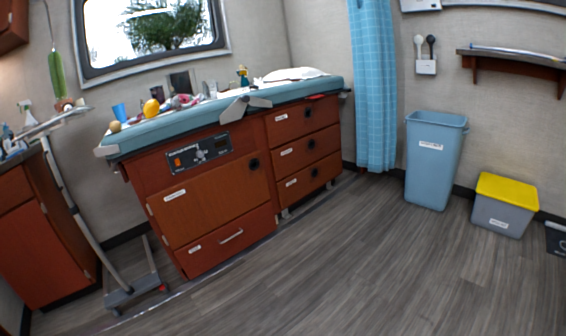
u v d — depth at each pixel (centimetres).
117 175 119.8
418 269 85.6
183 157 86.0
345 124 171.8
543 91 62.4
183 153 85.6
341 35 141.9
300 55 178.9
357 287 85.4
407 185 129.5
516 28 62.0
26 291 49.2
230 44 150.4
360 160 151.1
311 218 135.8
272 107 103.5
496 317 49.0
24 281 49.4
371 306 75.2
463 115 107.7
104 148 61.2
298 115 119.5
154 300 85.9
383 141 132.8
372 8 100.6
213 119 87.4
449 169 103.9
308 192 139.4
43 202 61.5
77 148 98.7
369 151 138.8
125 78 110.4
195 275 98.4
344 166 188.9
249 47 161.0
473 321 53.0
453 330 53.7
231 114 91.4
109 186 117.1
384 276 87.4
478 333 47.5
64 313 65.8
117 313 72.1
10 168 46.0
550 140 65.8
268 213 121.3
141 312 78.4
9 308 36.5
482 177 100.4
